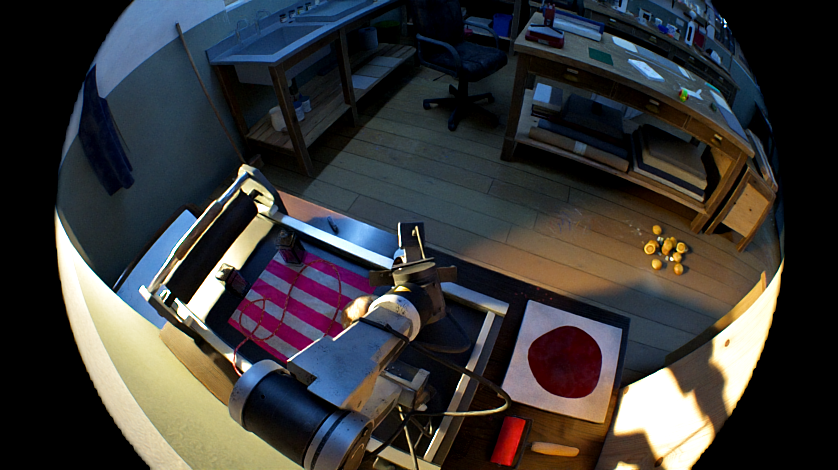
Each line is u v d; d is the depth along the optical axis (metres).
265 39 1.827
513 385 0.603
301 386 0.200
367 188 2.063
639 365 1.282
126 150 1.284
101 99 0.939
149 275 1.194
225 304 0.658
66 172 0.778
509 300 0.744
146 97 1.296
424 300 0.359
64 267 0.242
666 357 1.191
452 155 2.247
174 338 0.661
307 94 2.466
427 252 0.834
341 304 0.665
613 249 1.730
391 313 0.323
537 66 1.592
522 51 1.528
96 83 0.774
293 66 1.696
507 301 0.742
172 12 1.161
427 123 2.495
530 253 1.737
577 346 0.645
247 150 2.267
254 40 1.762
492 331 0.611
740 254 1.618
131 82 1.134
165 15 1.122
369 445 0.468
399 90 2.844
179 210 1.443
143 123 1.347
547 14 1.479
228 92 1.837
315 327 0.632
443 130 2.434
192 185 1.897
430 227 1.862
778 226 1.647
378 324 0.291
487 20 3.347
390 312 0.324
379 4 2.067
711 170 1.817
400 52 2.935
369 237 0.866
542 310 0.707
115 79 0.993
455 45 2.325
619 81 1.376
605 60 1.452
